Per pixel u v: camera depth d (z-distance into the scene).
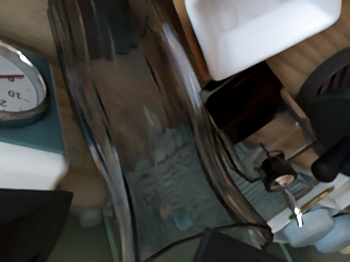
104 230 0.521
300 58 0.394
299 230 0.677
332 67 0.401
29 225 0.053
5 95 0.220
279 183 0.312
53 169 0.216
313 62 0.406
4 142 0.199
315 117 0.441
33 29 0.273
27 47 0.282
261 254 0.070
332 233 0.736
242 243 0.077
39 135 0.217
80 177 0.423
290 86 0.424
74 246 0.469
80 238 0.484
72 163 0.400
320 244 0.753
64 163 0.221
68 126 0.358
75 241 0.476
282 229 0.759
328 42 0.389
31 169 0.209
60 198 0.070
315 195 0.650
